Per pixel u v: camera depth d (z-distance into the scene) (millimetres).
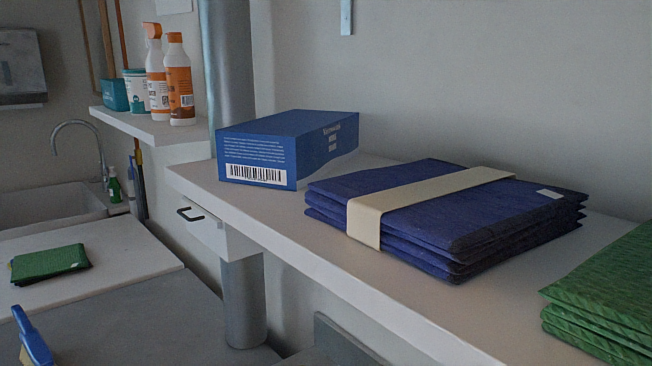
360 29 730
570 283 286
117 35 1818
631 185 466
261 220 477
